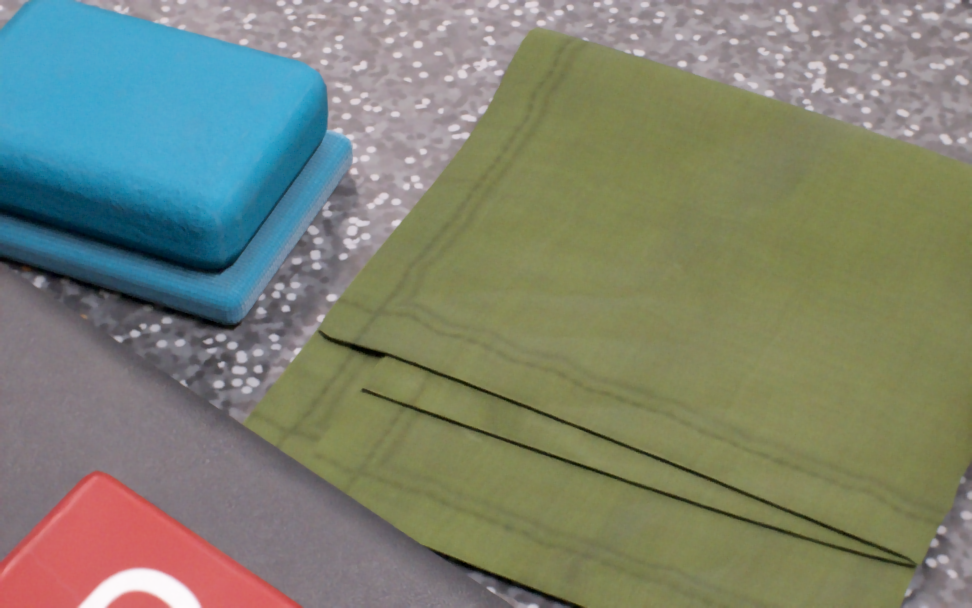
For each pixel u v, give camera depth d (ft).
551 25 1.535
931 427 1.262
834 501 1.227
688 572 1.204
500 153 1.427
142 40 1.385
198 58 1.373
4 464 0.515
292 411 1.291
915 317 1.320
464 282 1.346
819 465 1.245
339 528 0.523
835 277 1.343
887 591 1.192
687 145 1.413
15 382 0.529
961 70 1.497
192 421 0.533
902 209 1.373
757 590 1.196
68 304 1.357
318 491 0.531
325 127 1.384
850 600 1.189
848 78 1.493
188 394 0.541
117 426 0.527
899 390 1.283
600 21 1.537
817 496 1.230
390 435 1.273
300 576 0.513
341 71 1.504
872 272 1.345
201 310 1.330
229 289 1.323
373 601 0.513
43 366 0.533
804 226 1.371
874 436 1.259
